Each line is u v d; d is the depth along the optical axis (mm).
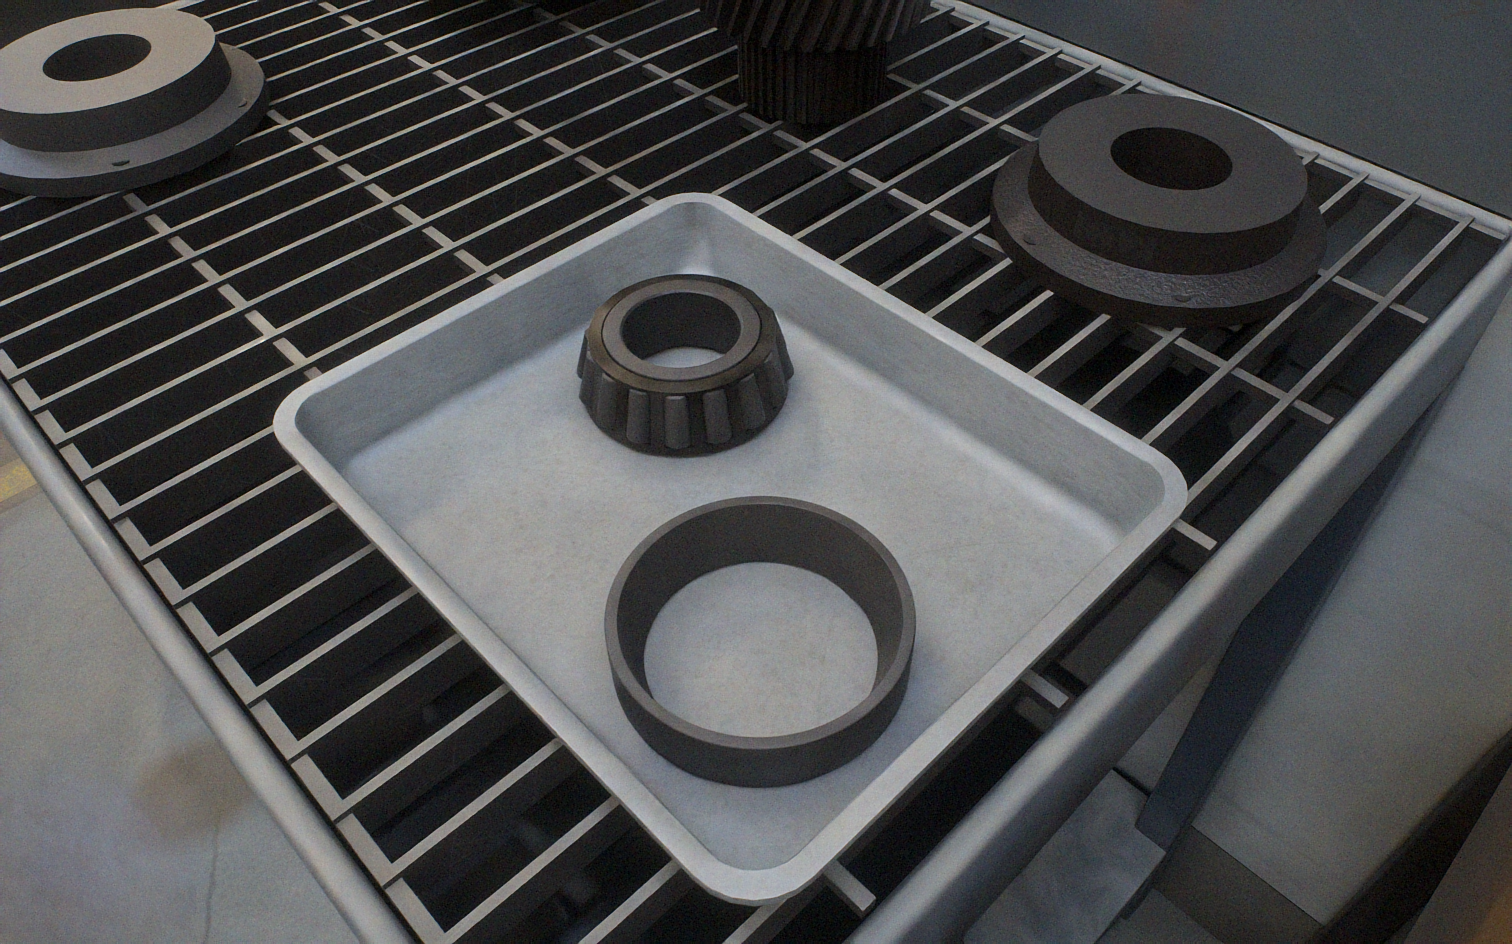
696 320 489
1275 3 609
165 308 532
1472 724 786
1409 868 809
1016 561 416
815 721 370
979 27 736
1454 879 539
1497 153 566
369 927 326
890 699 352
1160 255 509
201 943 1172
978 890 377
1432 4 552
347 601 430
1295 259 527
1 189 611
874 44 594
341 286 561
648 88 677
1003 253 562
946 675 382
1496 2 531
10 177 594
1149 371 509
